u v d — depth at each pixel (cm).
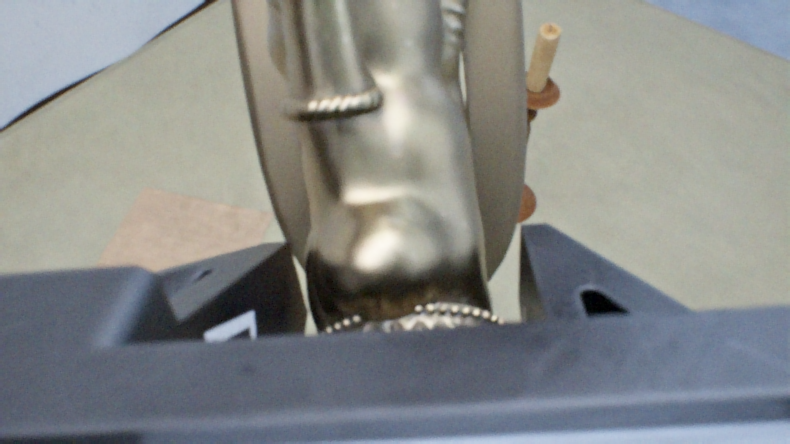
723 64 69.0
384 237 7.5
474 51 12.0
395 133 8.1
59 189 56.8
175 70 66.9
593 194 57.5
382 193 8.0
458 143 8.8
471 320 8.2
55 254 52.5
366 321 8.0
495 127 12.5
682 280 52.0
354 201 8.0
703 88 66.6
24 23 58.1
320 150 7.9
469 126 12.4
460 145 8.9
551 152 60.5
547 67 43.2
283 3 7.4
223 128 61.8
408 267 7.5
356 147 7.9
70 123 61.9
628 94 65.8
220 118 62.6
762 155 60.8
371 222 7.7
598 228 55.1
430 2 9.0
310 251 9.3
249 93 12.3
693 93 66.1
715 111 64.4
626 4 75.6
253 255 8.4
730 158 60.5
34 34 59.4
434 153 8.3
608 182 58.4
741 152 61.0
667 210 56.5
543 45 41.7
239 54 12.1
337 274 7.6
